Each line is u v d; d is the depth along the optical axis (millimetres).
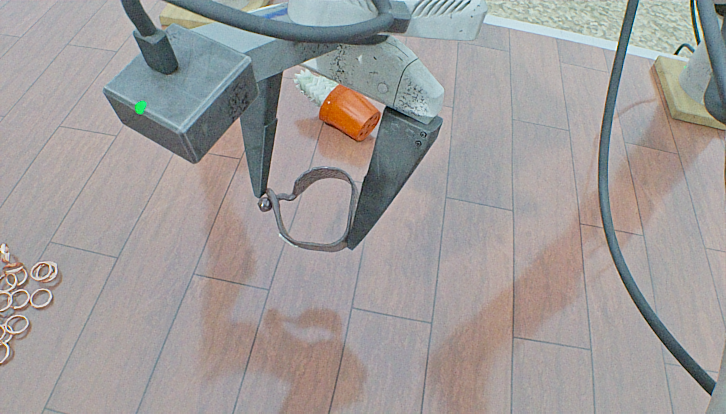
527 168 597
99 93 617
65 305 447
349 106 570
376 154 326
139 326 443
